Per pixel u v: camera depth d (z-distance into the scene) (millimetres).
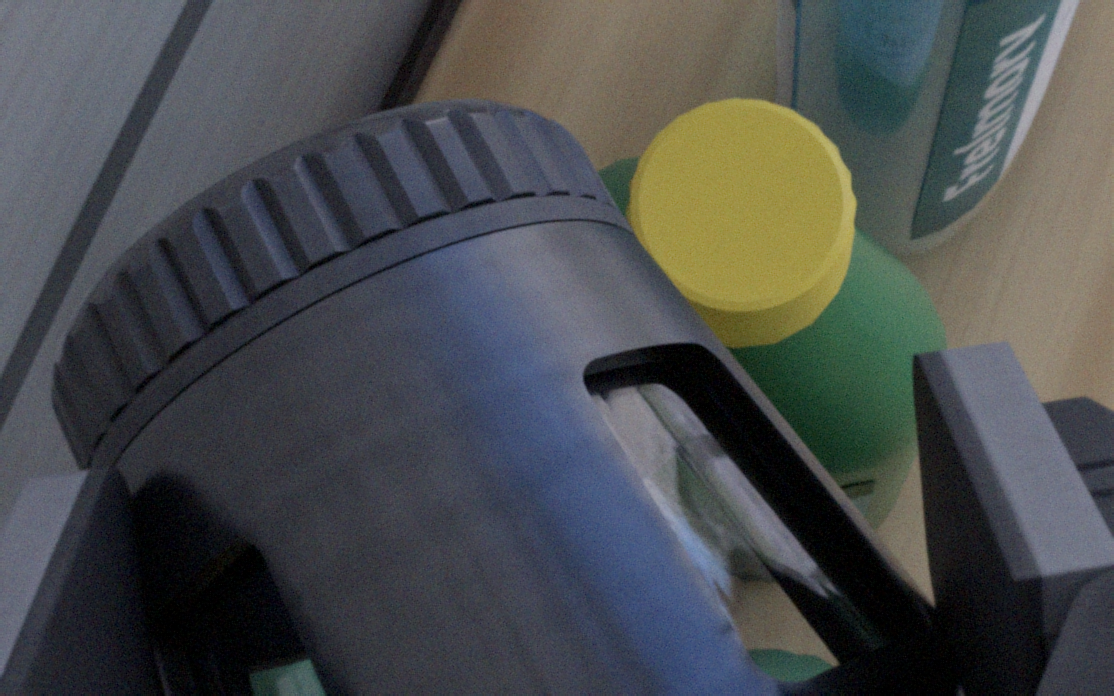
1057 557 119
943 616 153
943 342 345
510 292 151
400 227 153
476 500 142
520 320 150
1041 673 119
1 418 355
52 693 128
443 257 152
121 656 145
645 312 157
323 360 148
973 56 341
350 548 142
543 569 139
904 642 146
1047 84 436
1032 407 137
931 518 152
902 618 154
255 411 148
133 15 344
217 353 151
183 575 150
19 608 131
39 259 346
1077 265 457
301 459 145
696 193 294
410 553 141
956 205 428
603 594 138
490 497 142
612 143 472
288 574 143
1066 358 452
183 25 365
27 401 363
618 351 152
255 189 154
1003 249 459
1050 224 460
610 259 160
